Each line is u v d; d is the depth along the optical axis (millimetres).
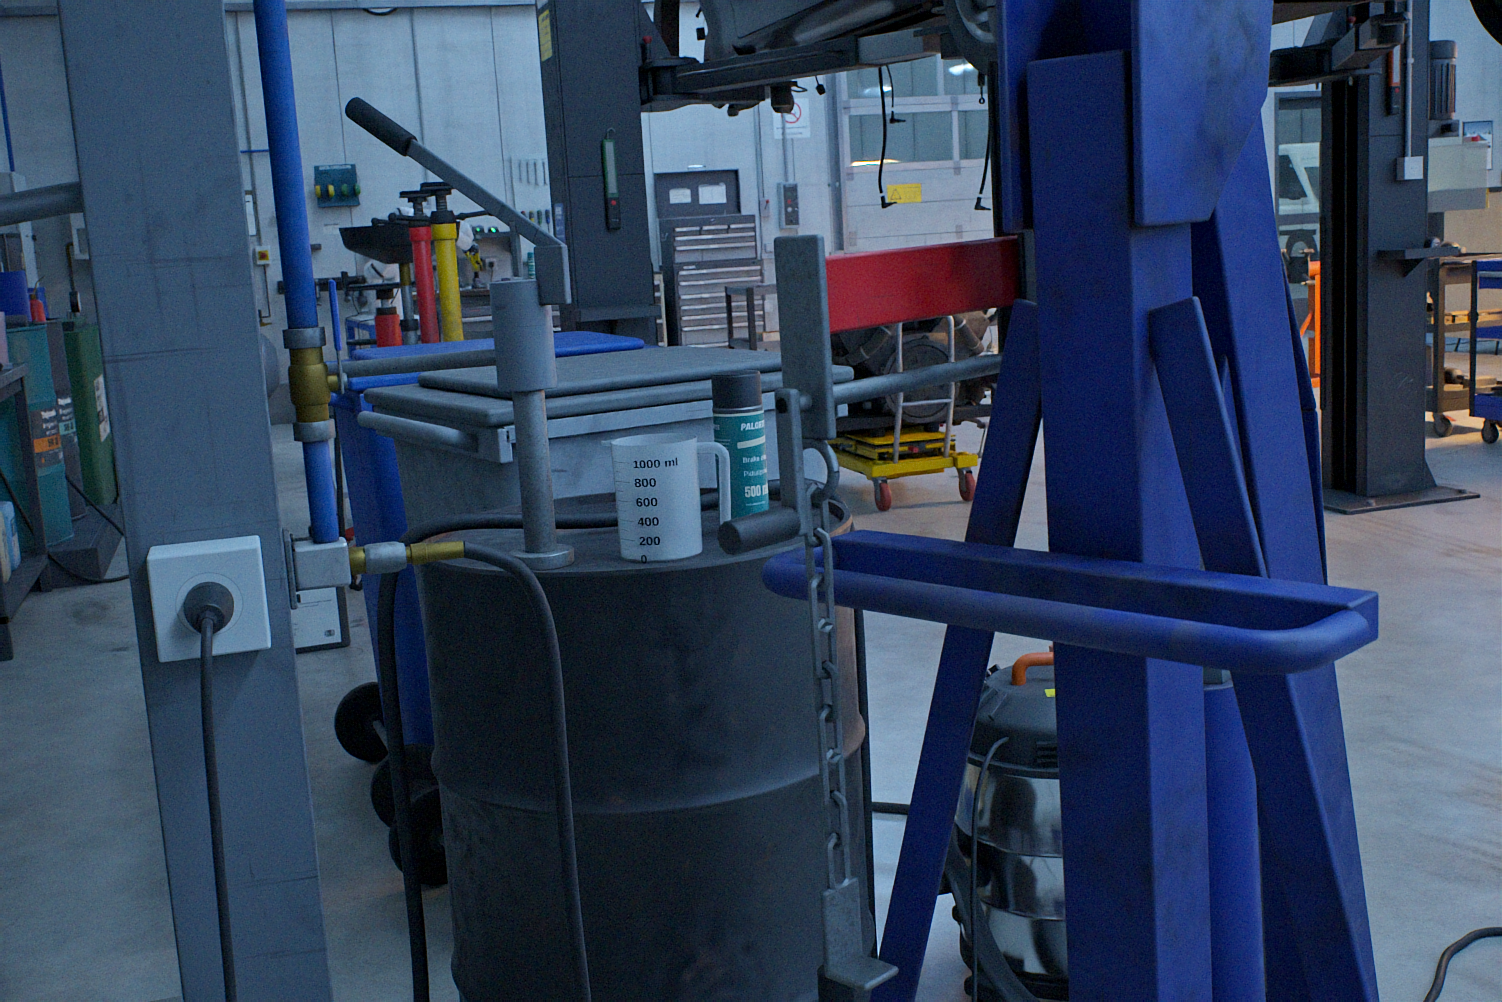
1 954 3040
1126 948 1132
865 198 13006
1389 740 3747
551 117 5560
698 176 12615
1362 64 5987
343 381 1365
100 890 3320
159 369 1271
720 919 1965
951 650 1200
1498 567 5342
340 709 3982
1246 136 1081
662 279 12172
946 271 1121
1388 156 6369
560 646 1902
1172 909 1126
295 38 11643
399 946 2970
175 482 1287
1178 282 1066
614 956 1960
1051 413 1090
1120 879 1124
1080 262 1052
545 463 1972
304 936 1370
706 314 12751
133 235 1251
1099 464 1071
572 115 5429
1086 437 1074
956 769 1212
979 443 8871
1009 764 2436
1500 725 3804
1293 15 5165
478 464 2712
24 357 6388
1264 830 1286
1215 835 1193
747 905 1977
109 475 8084
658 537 1962
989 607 996
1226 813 1189
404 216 4266
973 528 1170
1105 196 1029
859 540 1178
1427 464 6677
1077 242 1050
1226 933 1210
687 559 1980
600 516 2173
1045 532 6359
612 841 1935
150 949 3022
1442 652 4420
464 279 12236
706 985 1973
